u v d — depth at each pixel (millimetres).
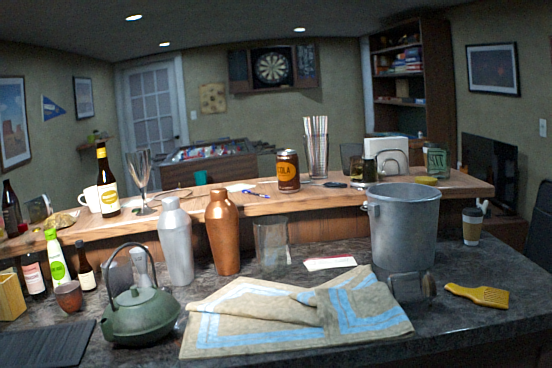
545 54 1975
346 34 5026
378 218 1087
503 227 2599
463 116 3227
